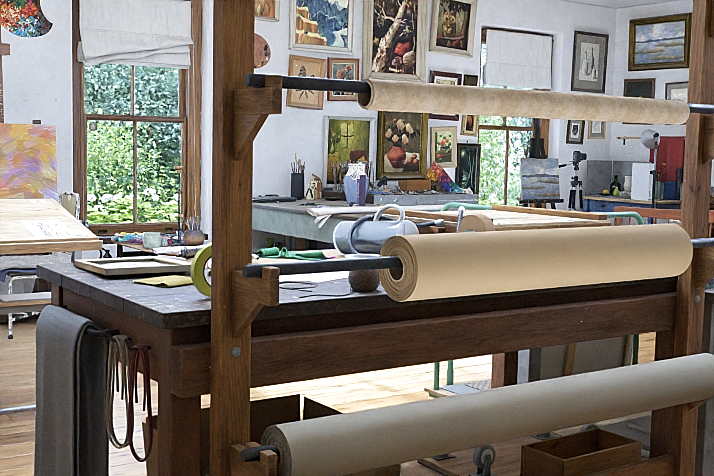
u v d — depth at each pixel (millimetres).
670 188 9736
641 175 9556
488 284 2123
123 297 2123
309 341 2124
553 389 2302
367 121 8667
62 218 4113
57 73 7104
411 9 8834
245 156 1942
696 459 3058
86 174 7458
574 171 10286
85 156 7434
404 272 2025
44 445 2413
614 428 3577
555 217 3206
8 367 5168
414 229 2880
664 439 2973
